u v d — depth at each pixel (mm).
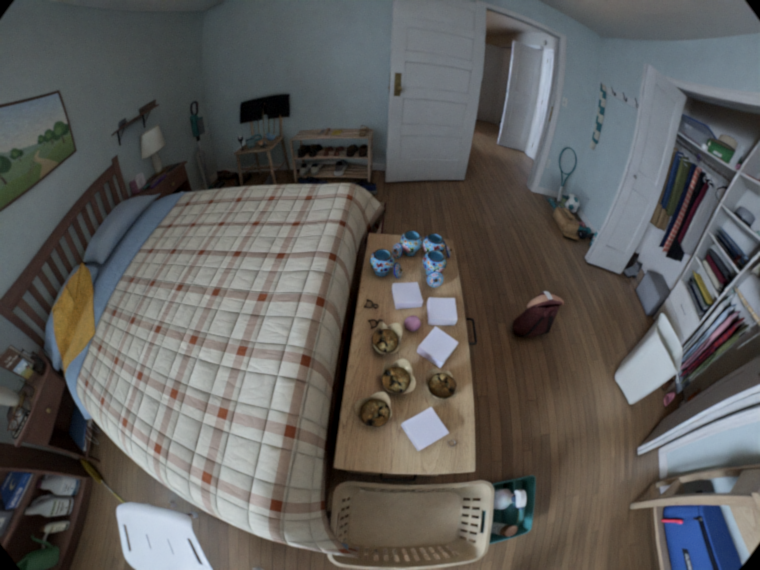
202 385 578
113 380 497
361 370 778
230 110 2126
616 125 1371
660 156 838
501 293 1597
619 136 1388
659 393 922
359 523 746
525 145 3551
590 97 1552
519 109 3129
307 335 695
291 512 394
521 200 2444
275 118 2255
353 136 2139
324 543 400
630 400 959
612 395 1050
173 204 1200
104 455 537
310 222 1041
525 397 1136
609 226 1521
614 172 1638
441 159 2390
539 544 520
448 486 675
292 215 1087
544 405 1093
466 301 1550
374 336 803
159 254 925
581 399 1081
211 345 665
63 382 410
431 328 883
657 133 727
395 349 782
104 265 892
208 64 1611
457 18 1273
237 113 2166
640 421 845
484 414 1094
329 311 790
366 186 2277
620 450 769
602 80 1252
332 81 1975
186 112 1757
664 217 1280
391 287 999
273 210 1115
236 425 517
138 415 451
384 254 1038
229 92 1956
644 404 921
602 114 1511
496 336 1387
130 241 997
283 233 1004
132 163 1269
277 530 344
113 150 959
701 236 738
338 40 1636
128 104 879
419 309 935
